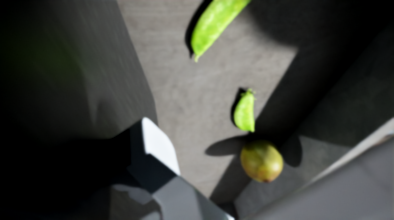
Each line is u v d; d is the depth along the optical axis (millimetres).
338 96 278
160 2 160
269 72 241
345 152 273
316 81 271
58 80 53
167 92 229
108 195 66
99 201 59
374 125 238
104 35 100
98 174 62
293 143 359
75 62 64
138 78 160
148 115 167
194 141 315
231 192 527
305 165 337
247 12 181
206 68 216
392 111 221
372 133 241
